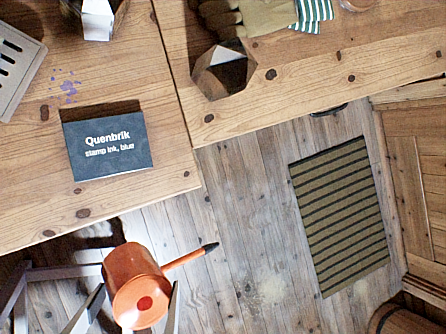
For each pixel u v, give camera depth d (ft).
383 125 5.573
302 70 2.021
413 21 2.288
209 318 4.804
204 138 1.845
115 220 4.263
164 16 1.724
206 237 4.697
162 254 4.502
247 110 1.919
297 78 2.013
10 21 1.331
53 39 1.388
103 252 4.241
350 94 2.153
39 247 3.988
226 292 4.865
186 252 4.614
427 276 5.658
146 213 4.389
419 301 5.808
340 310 5.604
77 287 4.162
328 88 2.093
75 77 1.426
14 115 1.360
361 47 2.155
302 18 1.912
